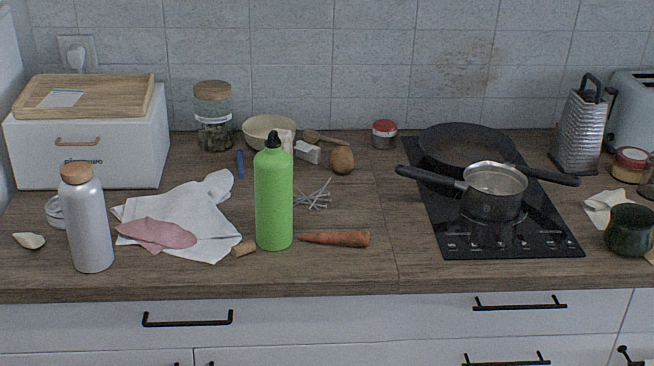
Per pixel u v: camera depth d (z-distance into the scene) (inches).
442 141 67.02
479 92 68.15
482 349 55.70
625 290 53.42
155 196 56.11
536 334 55.26
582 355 57.05
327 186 59.68
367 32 63.88
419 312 52.93
